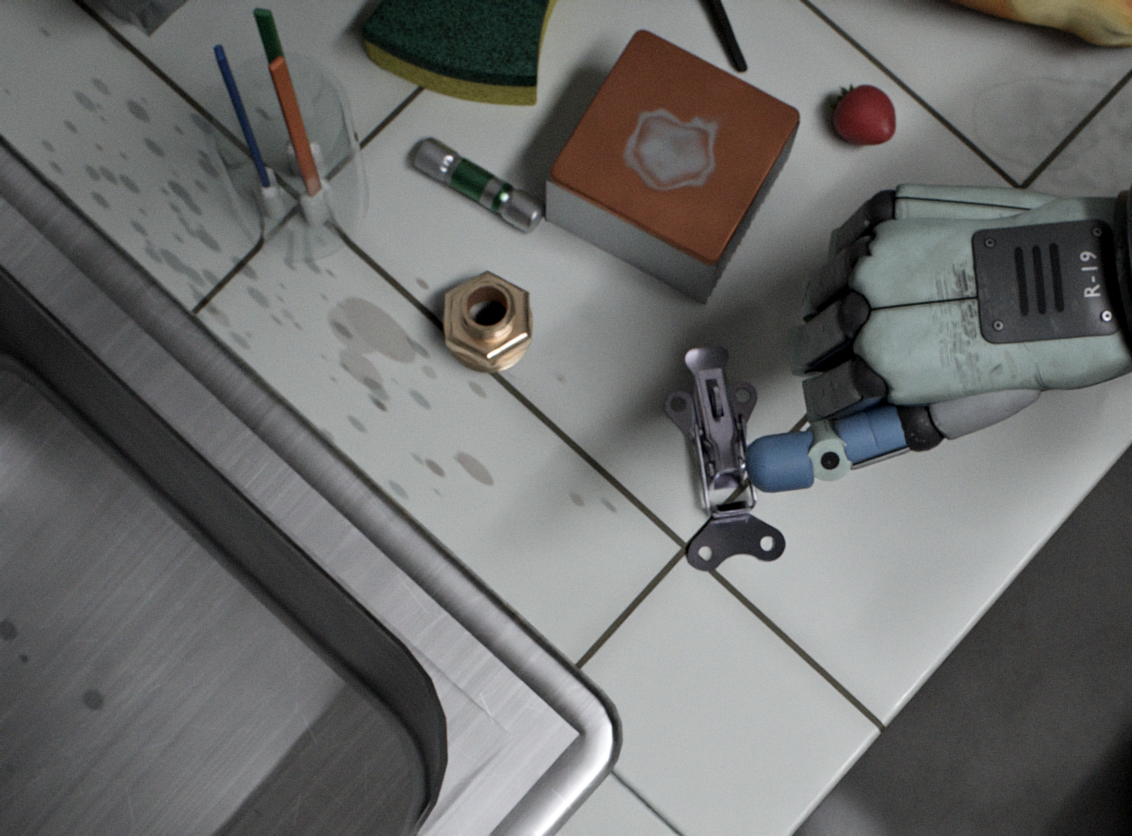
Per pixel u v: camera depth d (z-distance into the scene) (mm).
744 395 676
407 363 660
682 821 658
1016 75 702
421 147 655
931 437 528
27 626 817
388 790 832
